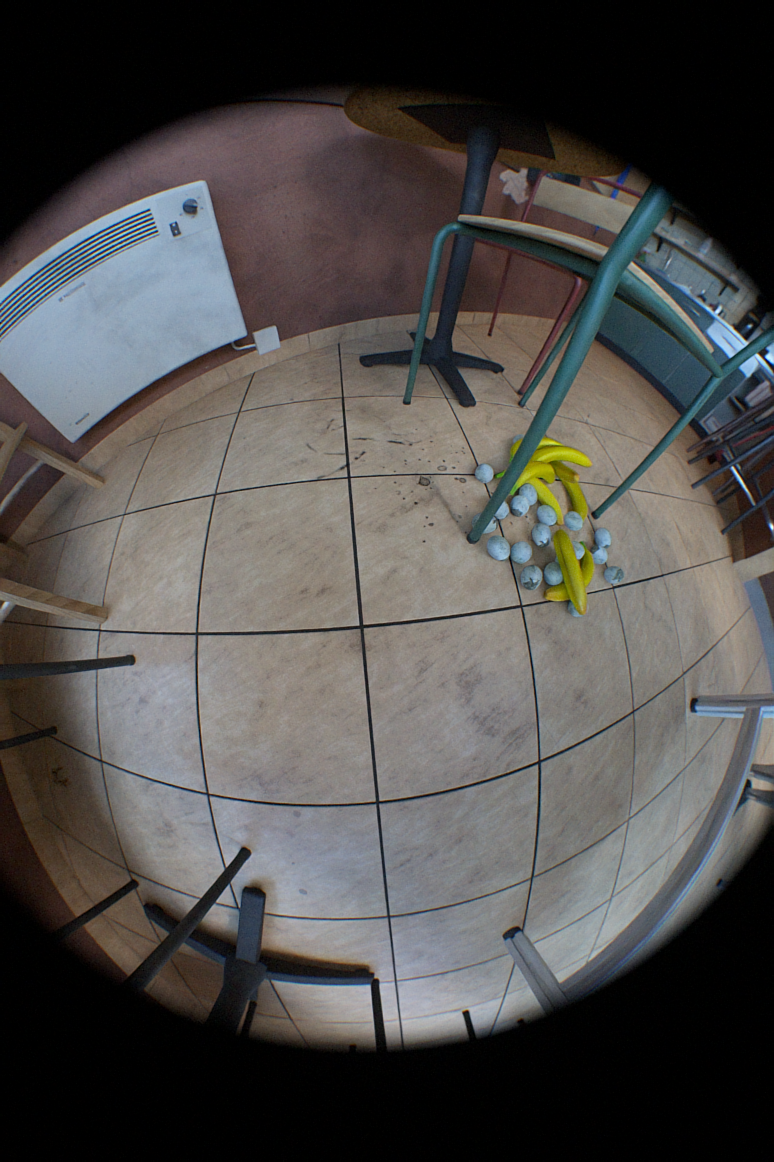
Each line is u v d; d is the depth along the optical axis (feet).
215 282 1.020
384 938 0.552
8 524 1.155
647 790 0.769
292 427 1.802
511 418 1.920
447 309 1.534
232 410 1.924
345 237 1.209
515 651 1.236
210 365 1.809
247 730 1.090
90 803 0.745
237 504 1.549
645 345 2.754
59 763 0.805
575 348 0.422
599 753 0.966
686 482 1.924
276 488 1.588
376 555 1.427
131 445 1.855
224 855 0.783
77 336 0.668
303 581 1.373
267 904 0.654
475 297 2.385
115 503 1.595
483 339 2.652
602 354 3.460
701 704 0.833
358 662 1.229
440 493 1.581
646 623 1.252
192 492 1.596
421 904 0.677
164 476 1.666
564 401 2.162
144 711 1.073
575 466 1.753
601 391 2.474
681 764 0.767
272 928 0.559
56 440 1.193
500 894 0.652
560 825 0.813
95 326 0.716
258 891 0.667
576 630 1.263
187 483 1.628
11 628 1.133
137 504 1.578
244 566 1.400
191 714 1.097
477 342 2.580
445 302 1.482
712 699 0.752
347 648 1.253
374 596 1.347
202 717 1.097
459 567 1.405
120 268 0.511
